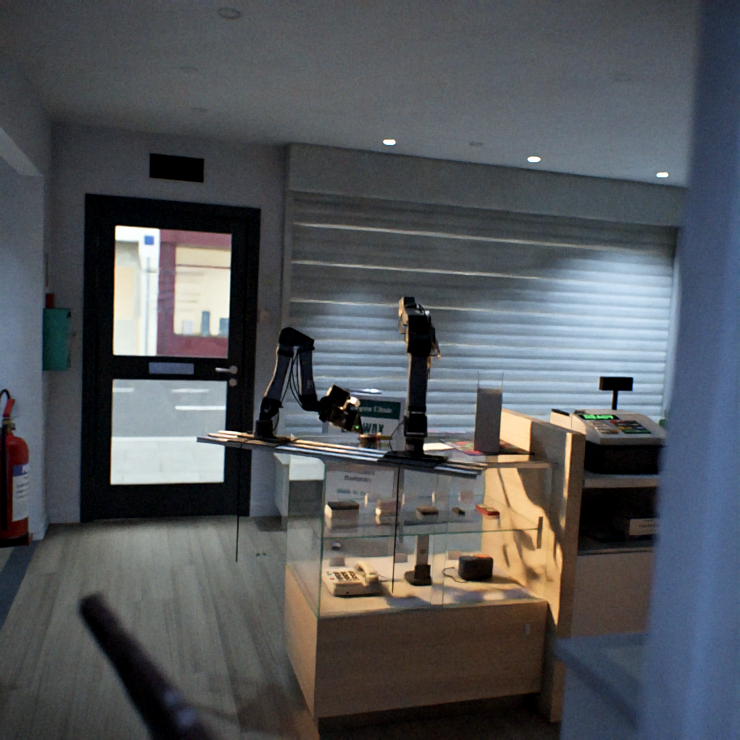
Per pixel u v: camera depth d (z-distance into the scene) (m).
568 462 2.631
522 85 3.323
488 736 2.600
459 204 5.143
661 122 3.827
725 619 0.650
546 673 2.740
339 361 5.121
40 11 2.729
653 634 0.741
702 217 0.688
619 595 2.781
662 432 2.868
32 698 2.694
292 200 4.890
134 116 4.275
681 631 0.685
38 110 3.950
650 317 5.848
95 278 4.652
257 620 3.445
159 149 4.698
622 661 1.251
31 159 3.750
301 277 5.010
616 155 4.659
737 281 0.641
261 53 3.070
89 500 4.772
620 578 2.774
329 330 5.091
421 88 3.446
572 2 2.415
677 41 2.706
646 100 3.455
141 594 3.675
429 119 4.004
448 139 4.453
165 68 3.339
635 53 2.850
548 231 5.534
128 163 4.653
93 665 2.954
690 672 0.673
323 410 2.699
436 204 5.253
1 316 4.528
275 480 5.077
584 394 5.715
